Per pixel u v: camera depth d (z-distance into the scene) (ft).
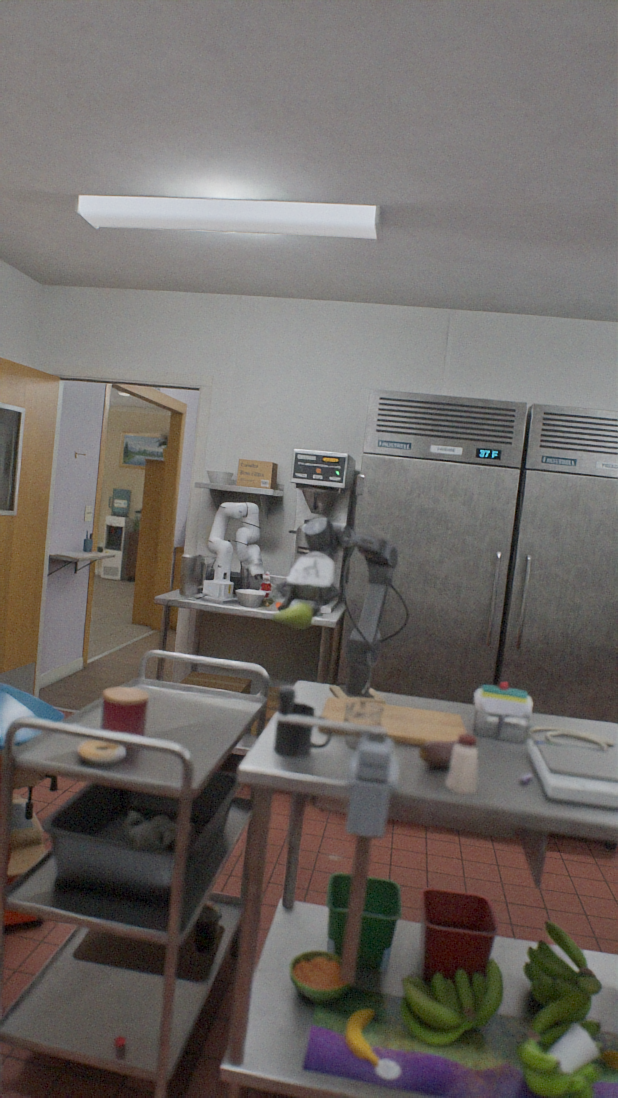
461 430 10.374
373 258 10.705
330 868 9.378
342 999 5.790
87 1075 5.551
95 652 19.841
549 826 4.433
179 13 5.458
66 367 14.050
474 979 5.747
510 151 7.081
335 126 6.985
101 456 17.666
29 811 7.536
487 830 5.279
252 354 13.497
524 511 10.228
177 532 24.199
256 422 13.551
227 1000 6.641
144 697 5.668
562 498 10.138
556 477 10.136
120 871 5.388
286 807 11.142
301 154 7.650
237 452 13.636
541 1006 5.916
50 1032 5.295
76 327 14.000
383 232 9.634
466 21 5.211
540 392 12.744
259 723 7.244
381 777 4.386
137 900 5.389
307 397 13.382
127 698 5.590
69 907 5.190
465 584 10.406
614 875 9.894
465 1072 5.095
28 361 13.931
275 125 7.085
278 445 13.510
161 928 5.070
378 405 10.536
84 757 5.206
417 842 10.389
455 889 9.143
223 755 5.525
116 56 6.119
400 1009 5.732
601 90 5.858
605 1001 6.041
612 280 10.425
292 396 13.423
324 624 11.155
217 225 9.386
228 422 13.623
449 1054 5.267
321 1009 5.644
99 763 5.203
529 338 12.725
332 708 6.038
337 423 13.322
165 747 4.739
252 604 11.495
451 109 6.447
